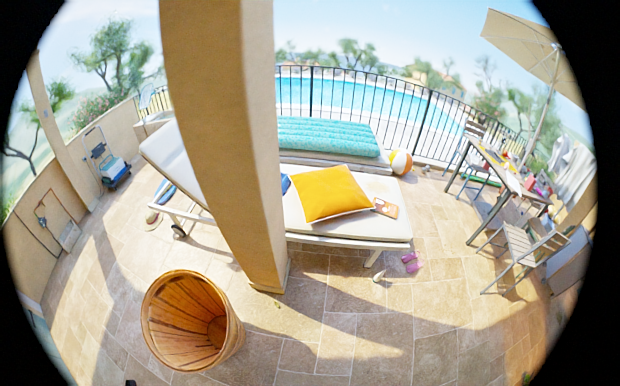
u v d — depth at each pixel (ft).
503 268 2.920
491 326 1.852
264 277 2.937
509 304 1.992
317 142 4.780
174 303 2.092
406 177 6.179
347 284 3.557
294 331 2.842
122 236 4.007
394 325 2.747
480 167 4.410
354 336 2.703
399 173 5.971
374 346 2.484
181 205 5.125
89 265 2.886
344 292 3.427
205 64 0.835
